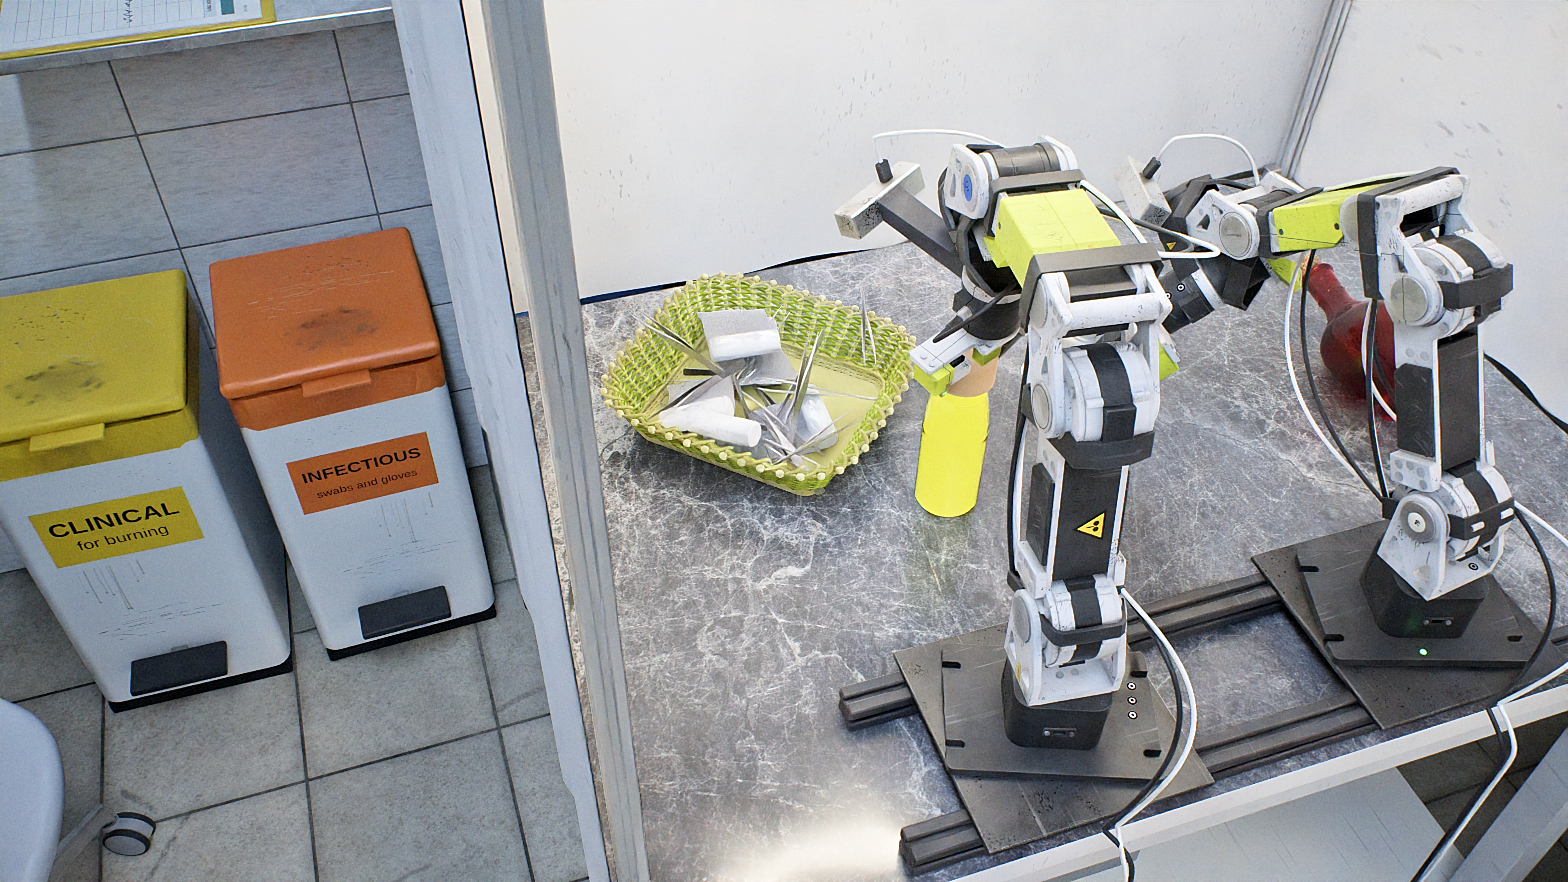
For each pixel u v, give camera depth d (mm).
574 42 1358
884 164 1153
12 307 1883
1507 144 1456
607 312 1568
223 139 1944
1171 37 1596
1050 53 1560
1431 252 1042
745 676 1201
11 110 1816
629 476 1377
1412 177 1082
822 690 1192
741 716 1170
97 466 1794
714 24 1387
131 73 1837
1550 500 1377
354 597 2129
